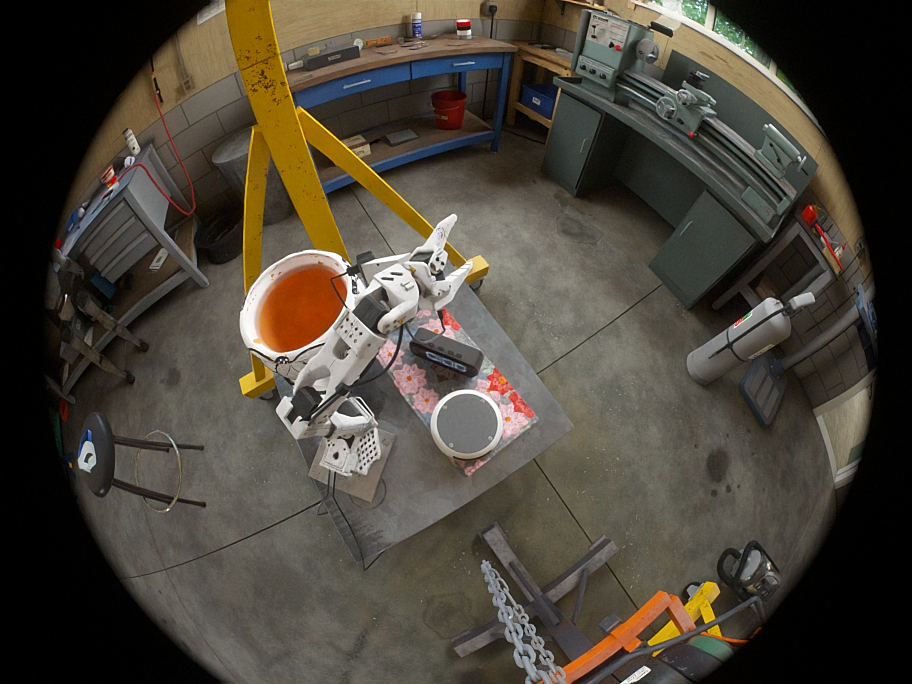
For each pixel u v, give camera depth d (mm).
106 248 834
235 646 668
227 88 1128
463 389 595
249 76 332
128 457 1017
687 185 1471
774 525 941
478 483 519
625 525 1054
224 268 1603
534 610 800
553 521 1074
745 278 1283
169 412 1176
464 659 796
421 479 519
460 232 1740
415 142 1882
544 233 1766
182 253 1285
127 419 1117
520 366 625
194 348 1350
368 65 1142
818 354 1143
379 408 576
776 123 746
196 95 1013
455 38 1451
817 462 1063
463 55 1349
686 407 1292
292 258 505
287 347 566
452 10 1405
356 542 457
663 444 1211
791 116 644
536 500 1113
